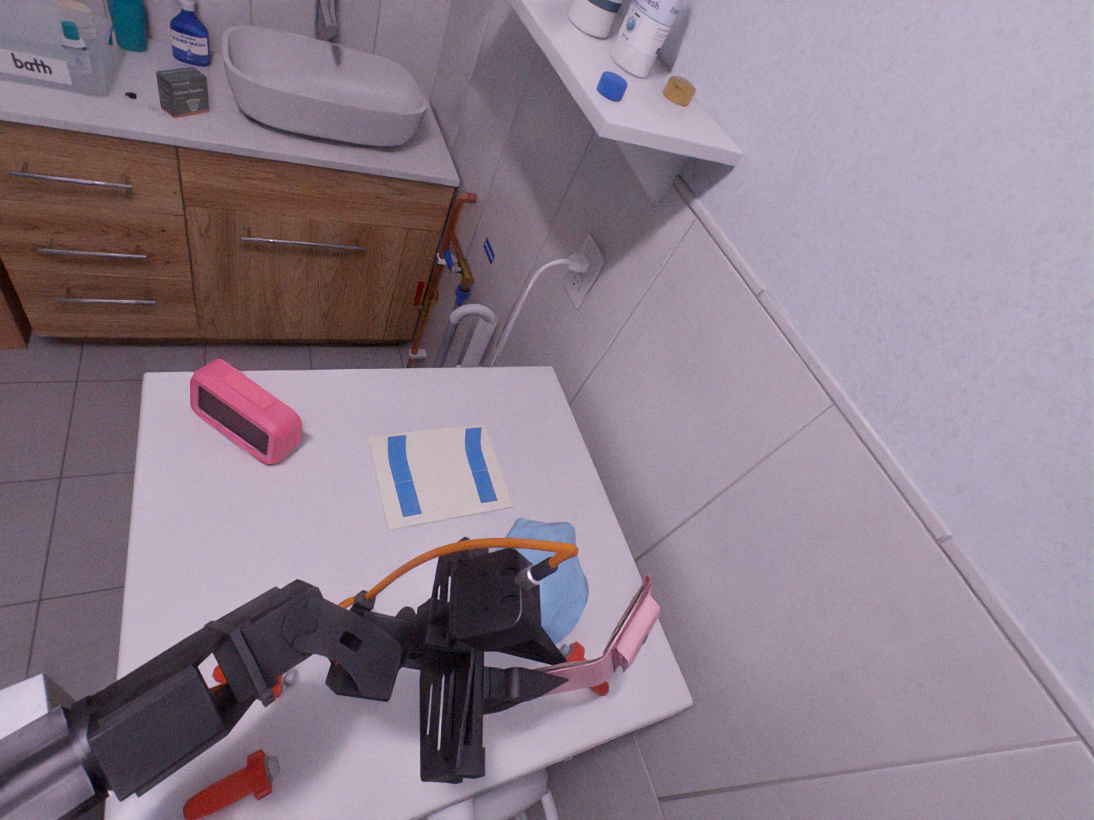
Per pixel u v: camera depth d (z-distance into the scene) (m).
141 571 0.561
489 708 0.393
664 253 0.774
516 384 0.912
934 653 0.483
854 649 0.548
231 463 0.662
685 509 0.754
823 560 0.574
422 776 0.340
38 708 0.568
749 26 0.640
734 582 0.681
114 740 0.241
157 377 0.696
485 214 1.331
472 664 0.348
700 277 0.715
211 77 1.334
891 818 0.521
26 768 0.247
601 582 0.742
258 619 0.301
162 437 0.652
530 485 0.798
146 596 0.550
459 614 0.313
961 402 0.463
